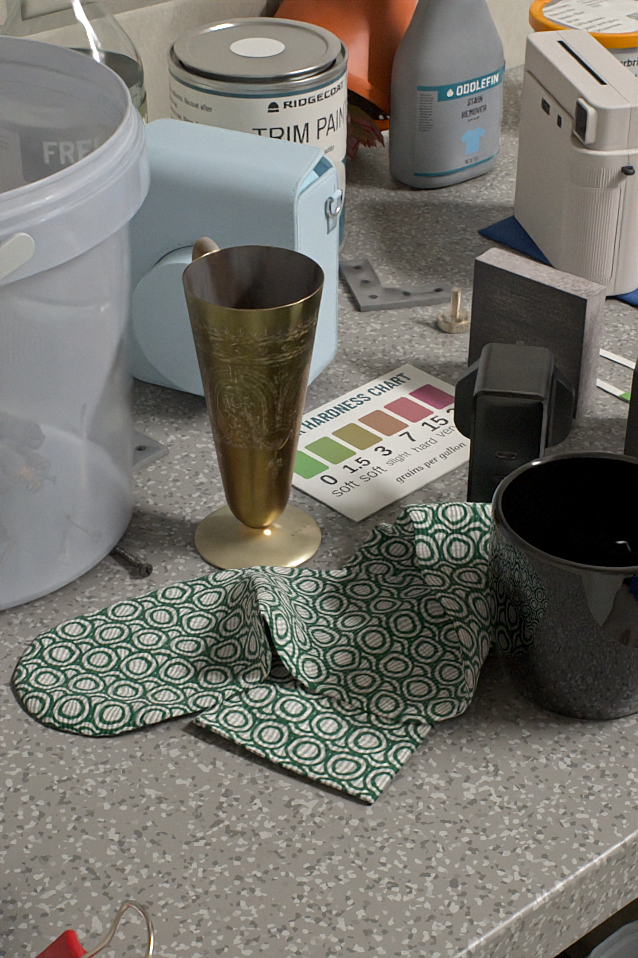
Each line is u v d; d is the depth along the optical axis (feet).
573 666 2.310
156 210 2.939
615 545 2.507
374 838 2.203
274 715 2.370
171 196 2.911
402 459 2.927
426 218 3.725
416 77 3.702
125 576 2.660
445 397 3.096
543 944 2.169
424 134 3.761
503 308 3.043
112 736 2.359
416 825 2.222
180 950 2.051
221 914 2.097
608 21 3.995
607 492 2.470
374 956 2.044
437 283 3.444
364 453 2.942
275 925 2.083
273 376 2.488
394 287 3.429
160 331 2.992
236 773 2.300
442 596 2.422
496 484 2.624
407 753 2.320
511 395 2.539
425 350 3.248
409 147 3.792
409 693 2.406
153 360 3.034
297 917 2.093
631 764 2.318
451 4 3.658
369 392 3.110
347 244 3.619
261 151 2.919
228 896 2.121
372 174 3.916
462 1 3.662
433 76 3.695
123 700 2.394
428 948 2.054
